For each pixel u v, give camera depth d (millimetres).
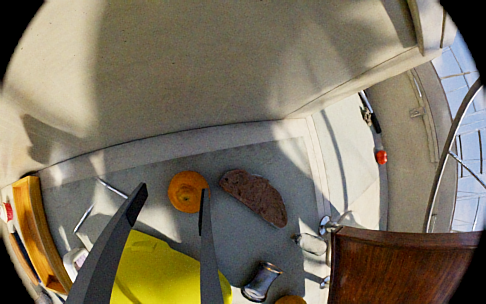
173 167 266
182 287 138
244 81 160
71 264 85
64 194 155
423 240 76
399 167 571
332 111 463
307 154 385
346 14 57
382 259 150
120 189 221
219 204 288
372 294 140
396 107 523
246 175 298
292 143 370
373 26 58
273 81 171
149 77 104
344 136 472
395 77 459
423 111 339
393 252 131
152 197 244
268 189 314
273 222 309
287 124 374
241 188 294
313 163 391
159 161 258
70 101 67
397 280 98
